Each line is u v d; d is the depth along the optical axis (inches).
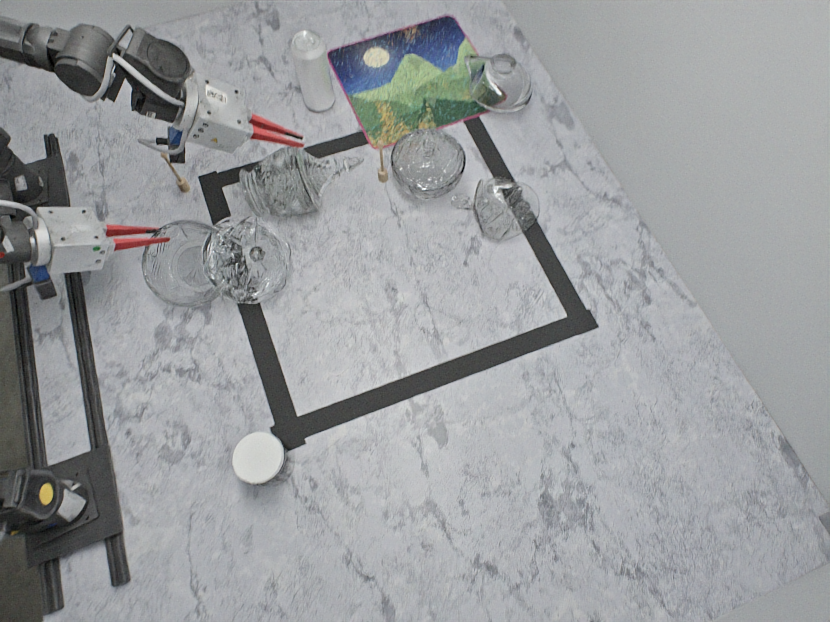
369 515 32.25
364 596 30.56
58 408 34.64
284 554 31.38
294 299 37.79
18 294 36.90
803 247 28.24
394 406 34.86
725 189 31.95
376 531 31.91
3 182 28.75
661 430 34.38
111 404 34.77
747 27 26.99
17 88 45.22
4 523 25.94
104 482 31.90
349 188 41.51
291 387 35.30
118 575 30.18
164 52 26.31
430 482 33.03
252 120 32.61
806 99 25.36
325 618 30.12
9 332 71.05
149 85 26.06
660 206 38.17
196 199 41.00
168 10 47.53
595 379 35.67
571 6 40.09
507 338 36.75
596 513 32.40
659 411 34.86
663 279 38.63
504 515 32.31
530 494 32.79
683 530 32.06
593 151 43.09
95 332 36.71
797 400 32.21
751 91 28.02
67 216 31.16
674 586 30.88
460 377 35.64
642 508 32.53
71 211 31.55
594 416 34.70
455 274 38.66
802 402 31.89
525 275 38.67
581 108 43.40
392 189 41.50
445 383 35.47
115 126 43.71
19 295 36.88
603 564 31.30
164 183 41.56
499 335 36.84
